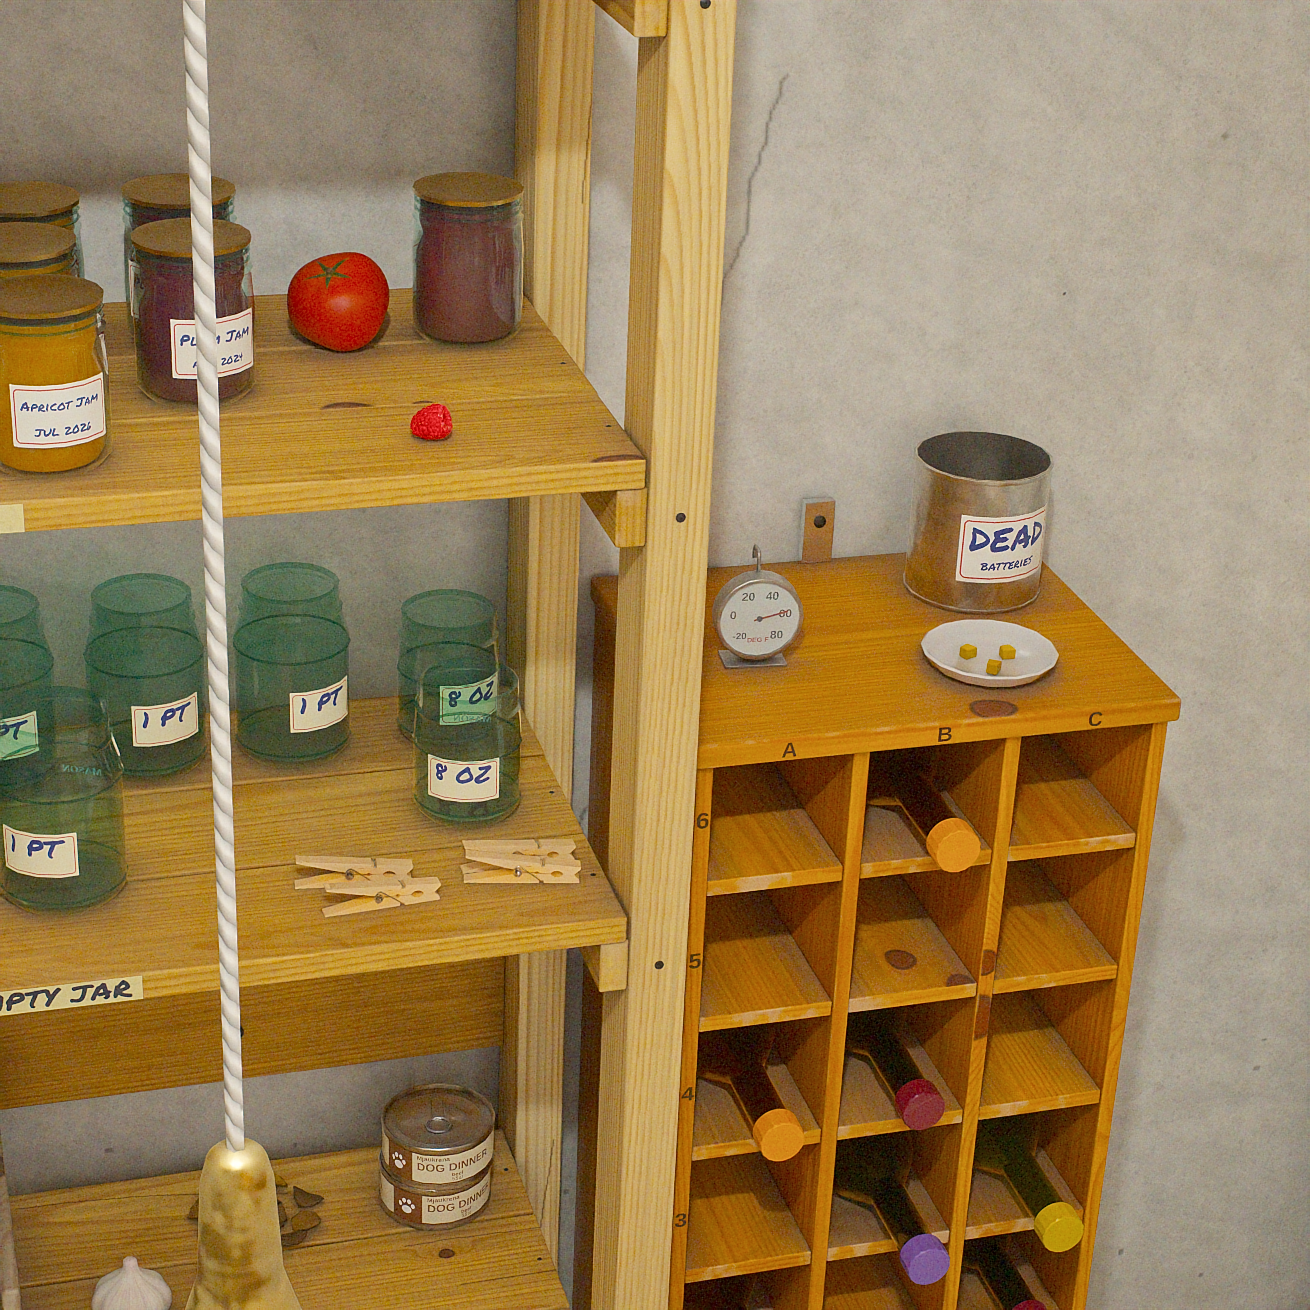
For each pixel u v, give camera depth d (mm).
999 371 1973
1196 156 1941
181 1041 1999
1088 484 2038
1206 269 1984
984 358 1964
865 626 1886
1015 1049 1993
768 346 1910
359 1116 2104
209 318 263
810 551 1978
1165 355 2007
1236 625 2136
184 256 1515
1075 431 2014
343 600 1903
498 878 1681
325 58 1729
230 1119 306
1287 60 1927
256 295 1754
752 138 1837
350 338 1639
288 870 1686
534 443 1532
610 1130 1759
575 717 2000
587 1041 2099
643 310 1508
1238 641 2143
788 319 1905
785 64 1820
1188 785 2193
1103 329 1982
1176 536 2082
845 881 1799
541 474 1503
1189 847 2222
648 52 1453
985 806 1831
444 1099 2022
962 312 1942
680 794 1623
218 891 293
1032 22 1858
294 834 1728
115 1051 1987
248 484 1458
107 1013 1971
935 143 1878
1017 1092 1943
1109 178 1928
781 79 1824
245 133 1736
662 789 1617
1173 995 2289
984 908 1849
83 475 1460
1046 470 1888
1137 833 1854
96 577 1842
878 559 1995
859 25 1823
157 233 1548
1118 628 2105
